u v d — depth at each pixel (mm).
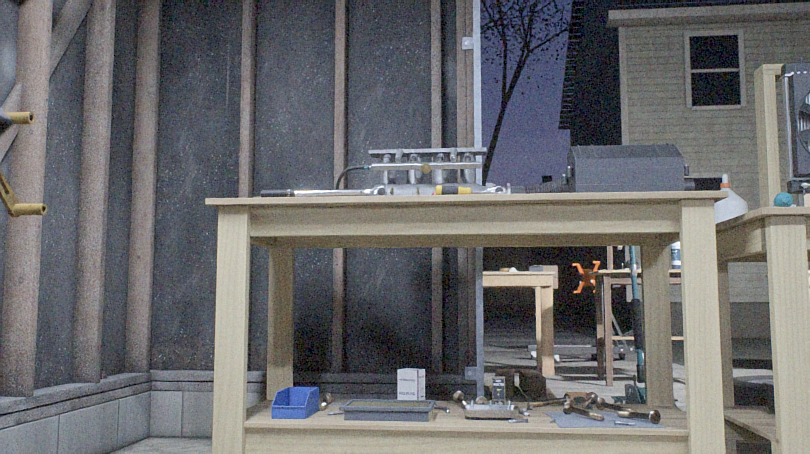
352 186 3226
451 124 3209
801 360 1967
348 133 3256
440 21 3170
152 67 3223
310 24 3324
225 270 2261
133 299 3125
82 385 2609
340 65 3197
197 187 3299
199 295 3250
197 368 3219
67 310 2676
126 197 3126
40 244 2366
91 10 2836
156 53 3228
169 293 3265
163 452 2810
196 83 3353
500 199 2164
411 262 3167
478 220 2233
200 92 3347
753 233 2137
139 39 3242
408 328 3139
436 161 2684
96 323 2707
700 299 2106
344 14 3219
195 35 3376
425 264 3159
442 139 3207
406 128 3229
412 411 2244
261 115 3304
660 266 2662
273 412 2301
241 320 2239
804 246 1996
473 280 3044
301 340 3183
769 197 2549
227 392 2221
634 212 2187
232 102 3325
